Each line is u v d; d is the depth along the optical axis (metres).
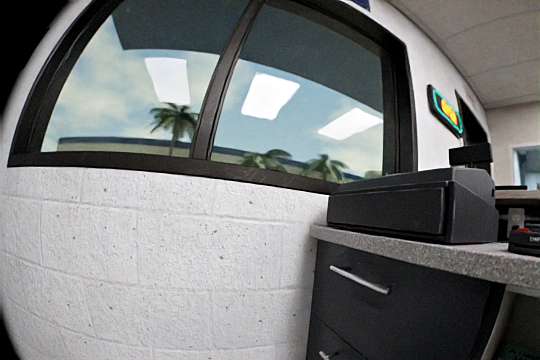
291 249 0.577
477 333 0.184
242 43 0.520
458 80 1.292
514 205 0.528
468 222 0.272
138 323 0.358
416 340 0.263
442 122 1.023
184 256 0.434
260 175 0.516
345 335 0.422
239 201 0.499
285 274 0.571
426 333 0.250
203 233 0.457
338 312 0.457
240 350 0.506
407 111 0.862
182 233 0.430
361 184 0.455
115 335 0.312
